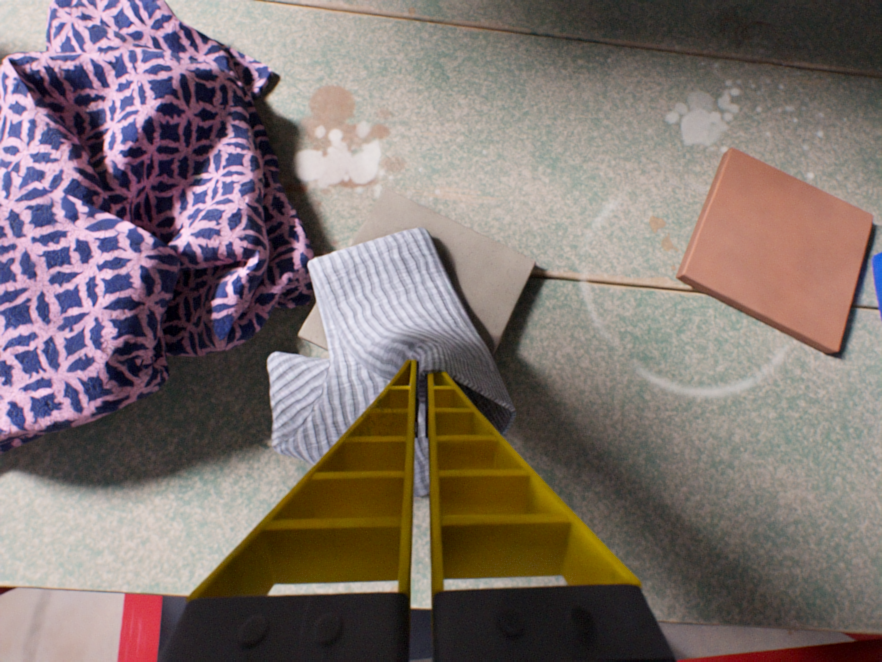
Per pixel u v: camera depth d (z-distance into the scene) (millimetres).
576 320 260
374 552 90
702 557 233
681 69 312
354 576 92
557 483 236
